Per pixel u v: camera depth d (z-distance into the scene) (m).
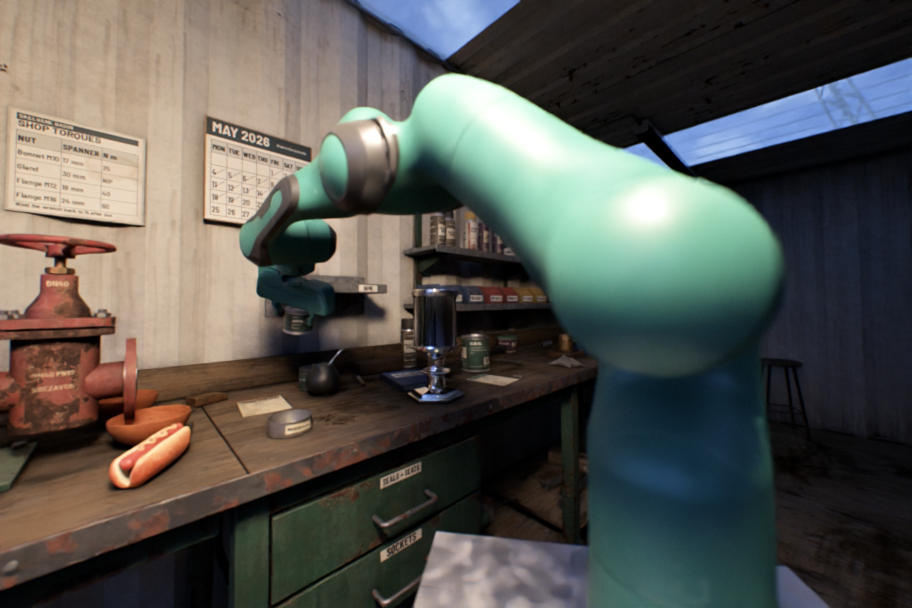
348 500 0.670
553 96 2.007
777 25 1.525
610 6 1.421
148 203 0.929
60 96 0.837
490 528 1.391
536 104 2.086
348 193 0.363
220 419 0.769
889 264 2.761
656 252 0.139
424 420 0.760
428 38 1.565
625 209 0.153
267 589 0.569
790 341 3.178
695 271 0.133
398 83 1.521
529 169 0.249
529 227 0.238
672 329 0.140
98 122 0.889
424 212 0.446
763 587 0.190
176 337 0.962
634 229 0.146
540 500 1.585
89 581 0.433
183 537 0.499
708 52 1.687
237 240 1.097
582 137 0.256
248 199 1.091
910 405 2.665
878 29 1.526
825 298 3.021
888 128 2.405
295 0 1.236
